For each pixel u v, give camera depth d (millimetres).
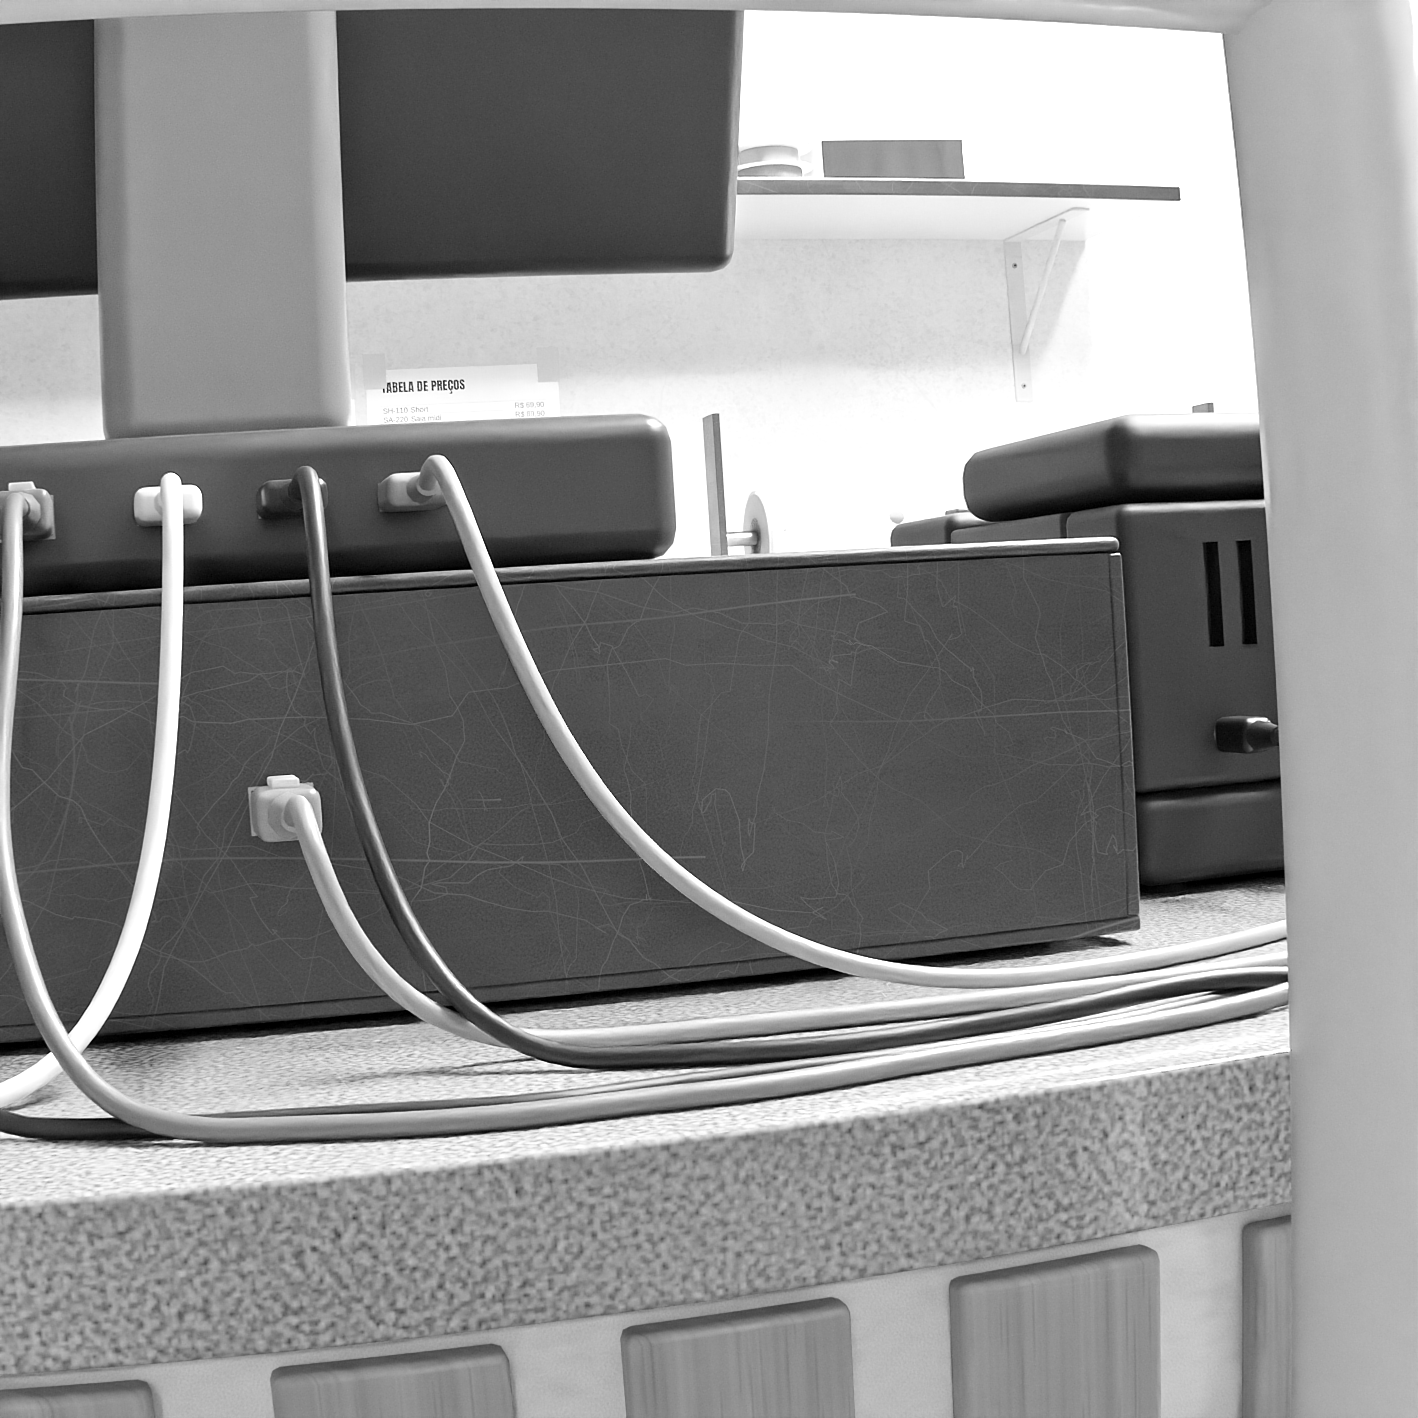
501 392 2312
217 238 575
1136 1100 375
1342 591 306
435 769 477
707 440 2244
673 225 680
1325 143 302
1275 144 307
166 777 430
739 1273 355
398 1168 341
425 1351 347
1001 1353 368
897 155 2255
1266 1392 383
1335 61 301
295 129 580
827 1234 359
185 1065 436
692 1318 359
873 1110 363
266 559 521
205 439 519
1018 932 514
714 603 493
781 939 463
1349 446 303
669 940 491
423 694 476
